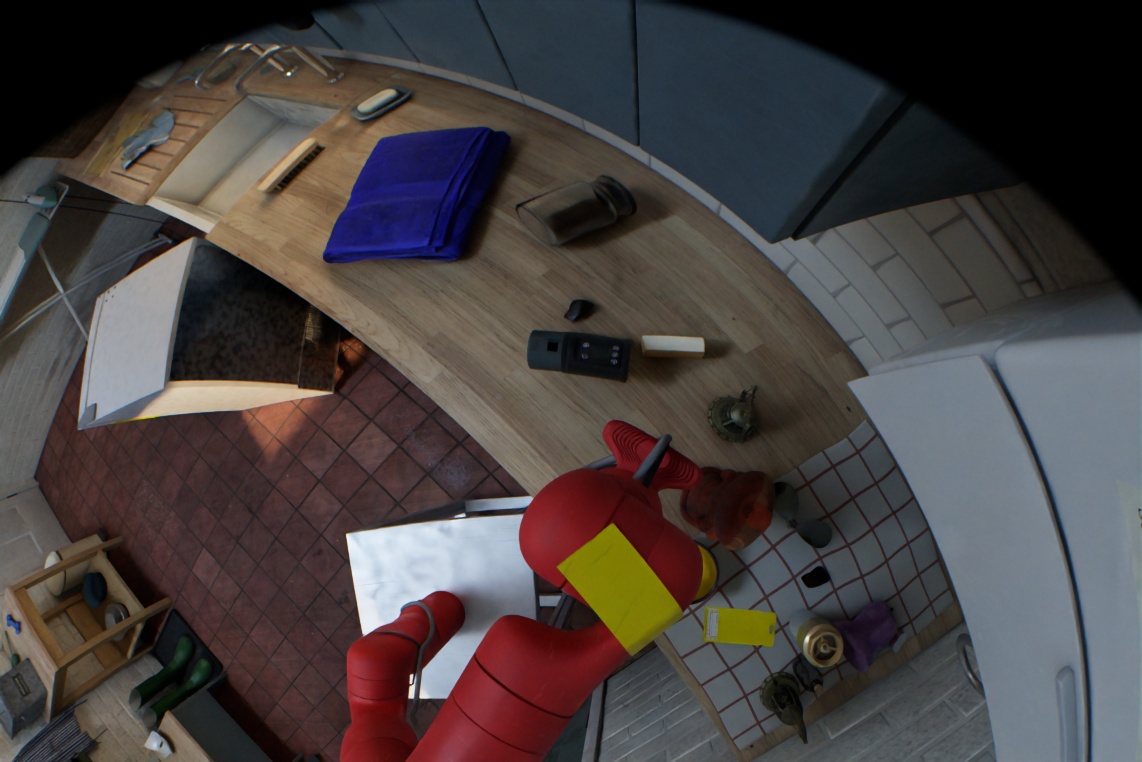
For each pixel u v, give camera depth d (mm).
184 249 435
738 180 74
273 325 904
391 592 944
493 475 1498
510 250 461
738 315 461
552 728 290
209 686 2038
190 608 1998
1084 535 74
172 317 565
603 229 410
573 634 289
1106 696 101
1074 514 74
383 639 697
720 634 764
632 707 1479
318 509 1655
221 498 1671
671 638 790
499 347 577
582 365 507
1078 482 60
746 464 607
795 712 713
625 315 509
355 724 554
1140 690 67
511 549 857
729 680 805
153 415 981
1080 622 118
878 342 345
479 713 282
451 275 502
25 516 1572
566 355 500
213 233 394
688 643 788
